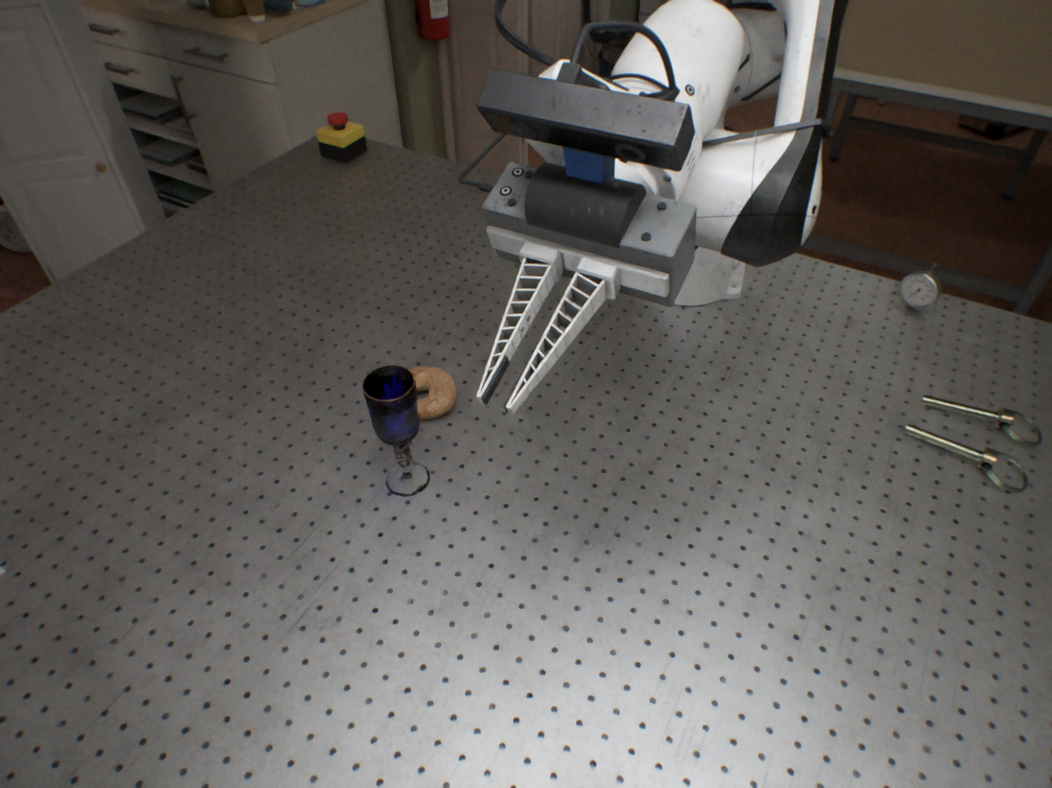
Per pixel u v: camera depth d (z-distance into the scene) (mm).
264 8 2054
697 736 608
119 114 2212
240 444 848
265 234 1193
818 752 598
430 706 636
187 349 975
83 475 812
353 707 624
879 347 992
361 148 1406
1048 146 3575
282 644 666
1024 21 1818
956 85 1981
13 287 2621
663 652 663
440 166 1378
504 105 398
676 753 597
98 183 2146
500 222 464
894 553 743
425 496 794
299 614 688
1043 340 1003
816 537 757
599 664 654
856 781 582
